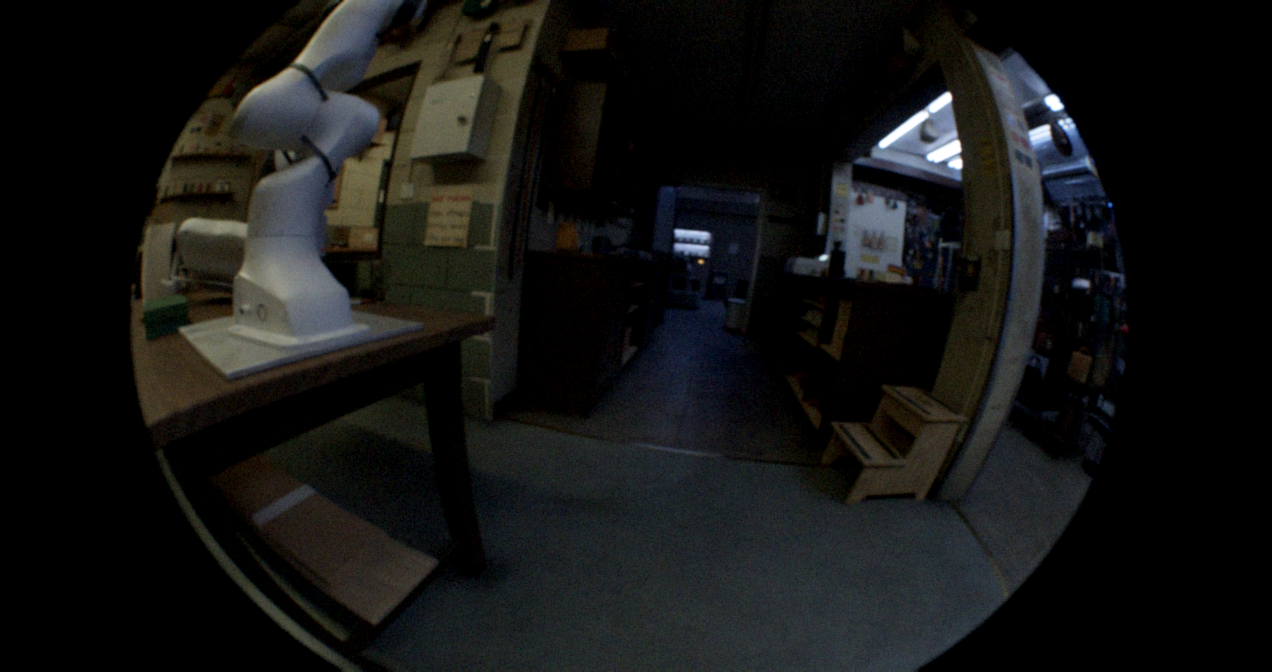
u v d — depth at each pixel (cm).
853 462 145.6
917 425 107.4
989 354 97.6
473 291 155.8
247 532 49.8
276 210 30.8
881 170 389.1
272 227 31.0
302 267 34.2
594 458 143.6
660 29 201.0
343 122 34.5
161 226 28.1
